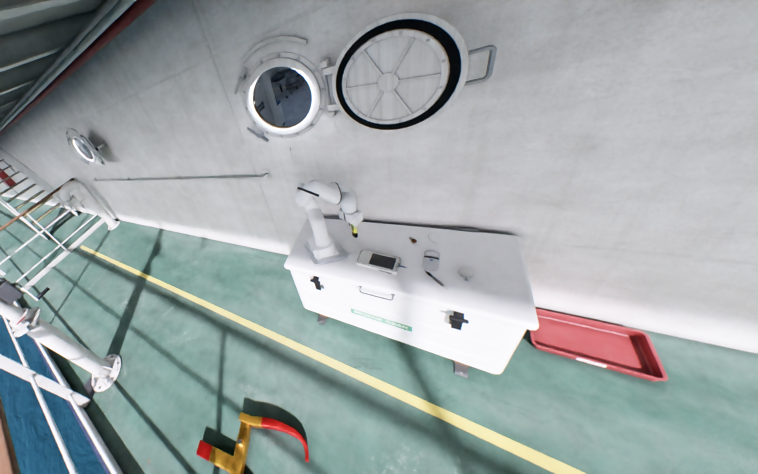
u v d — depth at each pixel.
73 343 1.937
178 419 1.686
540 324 1.323
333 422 1.362
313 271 1.466
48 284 3.898
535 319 0.925
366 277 1.306
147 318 2.503
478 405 1.200
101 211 4.334
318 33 1.099
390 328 1.427
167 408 1.769
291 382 1.584
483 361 1.186
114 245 3.996
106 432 1.814
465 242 1.237
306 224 1.782
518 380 1.208
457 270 1.155
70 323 2.940
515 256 1.103
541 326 1.316
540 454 1.032
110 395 2.025
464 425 1.170
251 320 2.024
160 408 1.788
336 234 1.603
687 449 0.918
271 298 2.103
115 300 2.926
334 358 1.588
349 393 1.428
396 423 1.264
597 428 1.025
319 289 1.492
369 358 1.514
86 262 3.942
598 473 0.952
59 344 1.843
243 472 1.341
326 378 1.525
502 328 1.007
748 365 0.995
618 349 1.155
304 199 1.284
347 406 1.389
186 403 1.743
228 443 1.478
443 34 0.793
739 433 0.902
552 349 1.208
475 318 1.048
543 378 1.182
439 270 1.187
